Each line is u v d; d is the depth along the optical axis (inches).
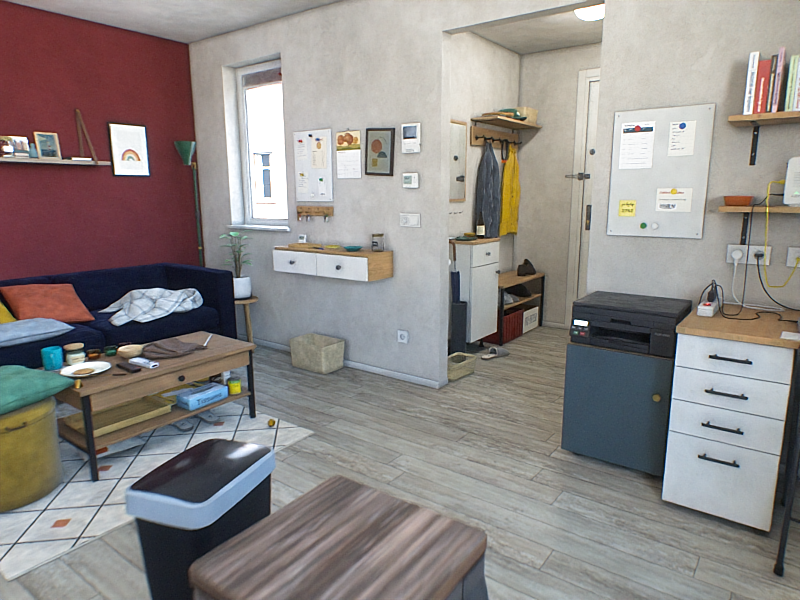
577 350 95.51
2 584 68.83
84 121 152.86
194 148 163.90
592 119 179.64
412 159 130.92
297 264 145.22
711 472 80.23
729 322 81.64
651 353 89.03
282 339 170.32
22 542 76.78
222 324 153.64
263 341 175.51
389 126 133.39
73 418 102.26
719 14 90.33
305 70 146.82
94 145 155.67
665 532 78.92
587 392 95.63
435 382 136.93
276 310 169.83
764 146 89.54
